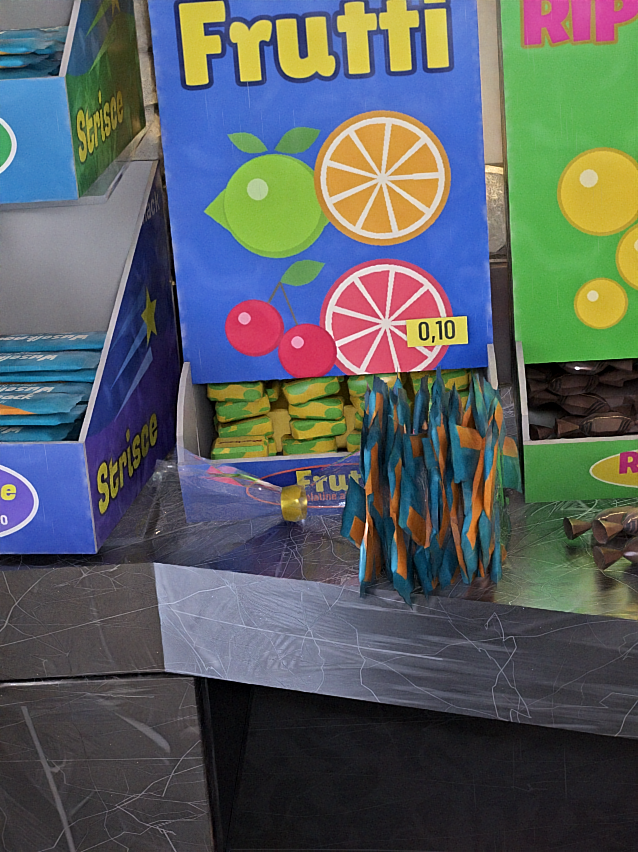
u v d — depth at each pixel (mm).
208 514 975
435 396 890
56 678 959
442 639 878
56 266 1084
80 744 967
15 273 1090
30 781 974
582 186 969
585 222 975
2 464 931
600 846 1253
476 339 995
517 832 1251
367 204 975
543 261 982
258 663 926
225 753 1039
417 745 1234
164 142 969
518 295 989
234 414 1037
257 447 1002
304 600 903
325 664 910
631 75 951
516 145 965
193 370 1006
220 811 1002
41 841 985
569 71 952
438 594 874
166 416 1064
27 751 969
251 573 912
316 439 1039
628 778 1237
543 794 1242
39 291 1091
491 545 878
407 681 893
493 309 1137
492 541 883
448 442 873
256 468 957
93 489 936
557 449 949
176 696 957
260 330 998
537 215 975
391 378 1025
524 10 944
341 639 901
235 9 947
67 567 935
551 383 1026
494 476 866
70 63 893
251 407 1037
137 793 975
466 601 867
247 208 978
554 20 945
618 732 856
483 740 1232
